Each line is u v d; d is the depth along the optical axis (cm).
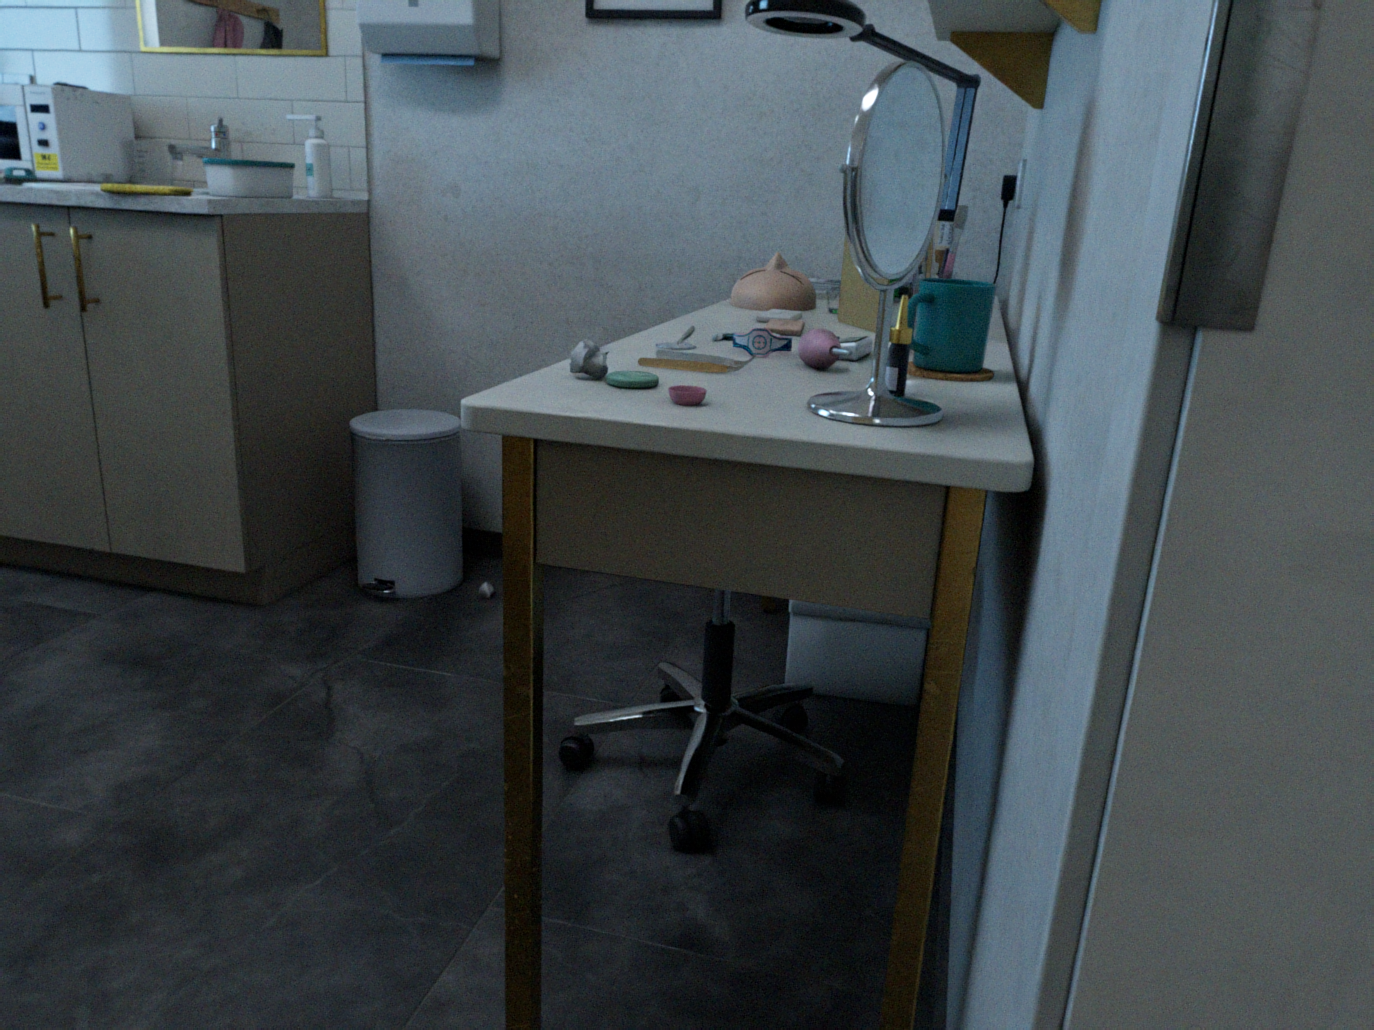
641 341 125.2
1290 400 33.5
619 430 82.9
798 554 85.6
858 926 138.7
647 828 157.6
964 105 193.8
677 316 238.2
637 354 115.2
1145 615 36.8
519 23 229.2
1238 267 32.7
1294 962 38.7
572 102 231.0
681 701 172.7
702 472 85.9
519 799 99.2
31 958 125.9
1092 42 85.9
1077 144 88.0
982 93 209.0
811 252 226.4
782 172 223.4
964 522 80.7
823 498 83.8
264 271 215.7
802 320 154.7
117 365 215.5
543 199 238.8
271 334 220.3
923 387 103.7
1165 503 35.8
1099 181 68.4
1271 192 31.9
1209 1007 40.0
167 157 260.1
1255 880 38.2
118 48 255.3
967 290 106.4
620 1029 119.7
